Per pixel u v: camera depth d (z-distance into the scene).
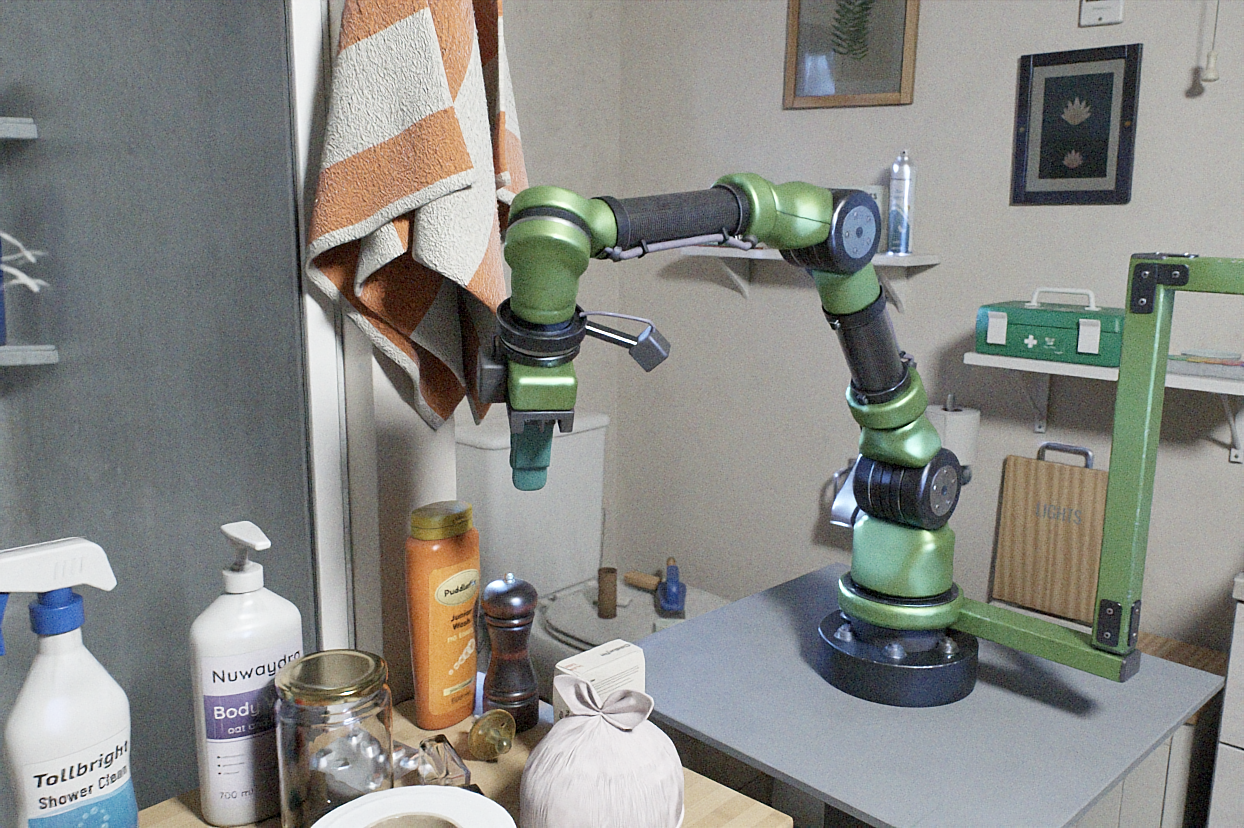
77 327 1.493
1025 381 2.062
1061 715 1.069
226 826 0.859
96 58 1.333
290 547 1.172
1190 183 1.821
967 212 2.094
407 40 0.928
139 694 1.524
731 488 2.589
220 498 1.270
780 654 1.206
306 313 1.029
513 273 0.775
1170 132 1.831
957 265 2.123
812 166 2.315
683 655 1.201
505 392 0.825
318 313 1.036
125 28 1.269
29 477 1.709
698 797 0.912
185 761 1.446
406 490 1.082
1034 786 0.938
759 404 2.498
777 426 2.472
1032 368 1.807
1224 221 1.794
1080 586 2.008
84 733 0.755
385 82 0.936
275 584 1.207
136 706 1.538
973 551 2.183
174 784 1.483
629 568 2.863
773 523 2.518
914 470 1.075
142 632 1.486
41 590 0.732
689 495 2.683
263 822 0.869
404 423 1.069
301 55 0.986
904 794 0.924
